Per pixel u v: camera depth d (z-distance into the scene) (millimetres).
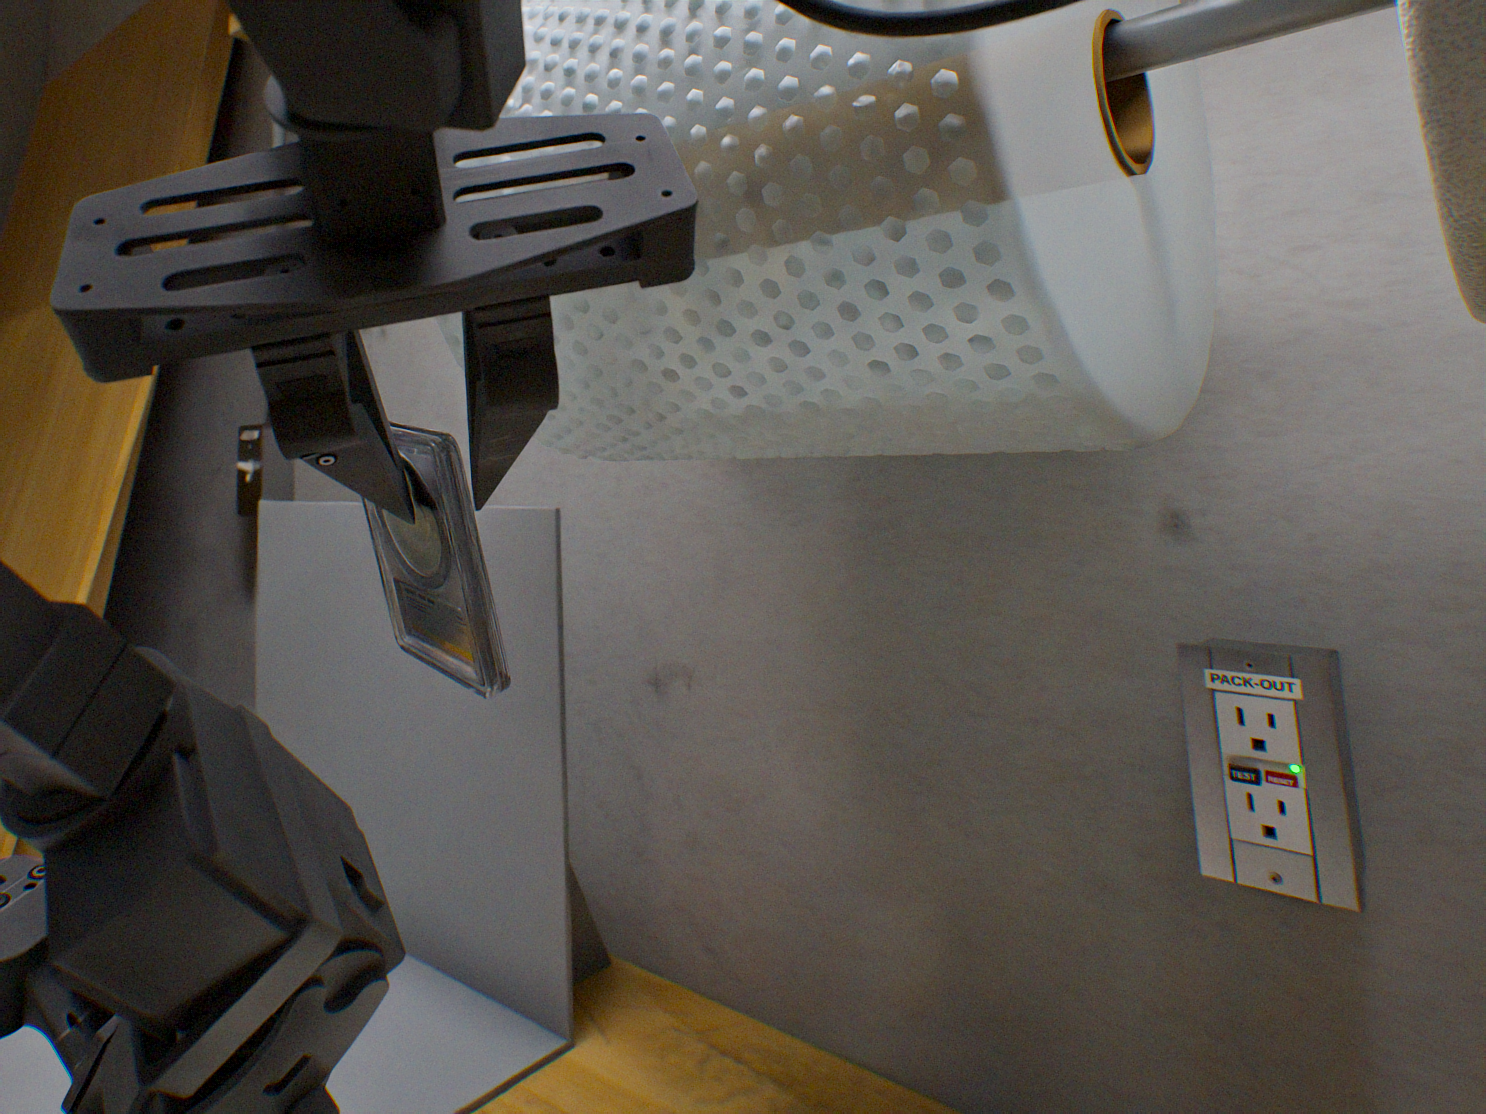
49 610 210
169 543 1482
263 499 1202
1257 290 540
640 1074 655
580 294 447
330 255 229
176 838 212
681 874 778
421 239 233
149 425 1567
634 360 448
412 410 1076
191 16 1435
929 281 341
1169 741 552
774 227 368
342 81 185
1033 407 363
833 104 344
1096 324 352
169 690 231
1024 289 323
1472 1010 459
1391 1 345
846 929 678
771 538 744
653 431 495
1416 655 482
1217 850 492
